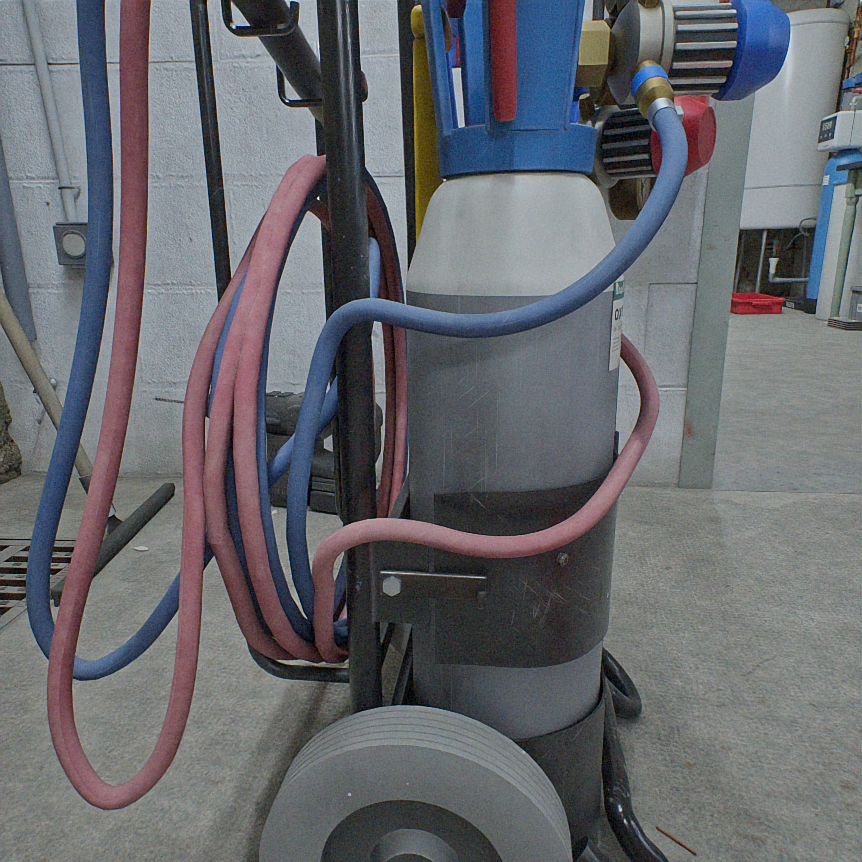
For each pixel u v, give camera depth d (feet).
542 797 1.397
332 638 1.474
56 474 1.326
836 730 2.347
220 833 1.970
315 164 1.459
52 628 1.427
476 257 1.281
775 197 15.118
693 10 1.321
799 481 4.634
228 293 1.325
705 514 4.119
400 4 1.955
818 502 4.285
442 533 1.250
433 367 1.378
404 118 2.042
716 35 1.301
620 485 1.375
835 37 14.300
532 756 1.515
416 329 1.199
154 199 4.398
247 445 1.208
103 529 1.228
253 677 2.650
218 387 1.212
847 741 2.298
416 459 1.493
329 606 1.370
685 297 4.257
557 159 1.284
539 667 1.473
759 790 2.099
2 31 4.212
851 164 11.292
